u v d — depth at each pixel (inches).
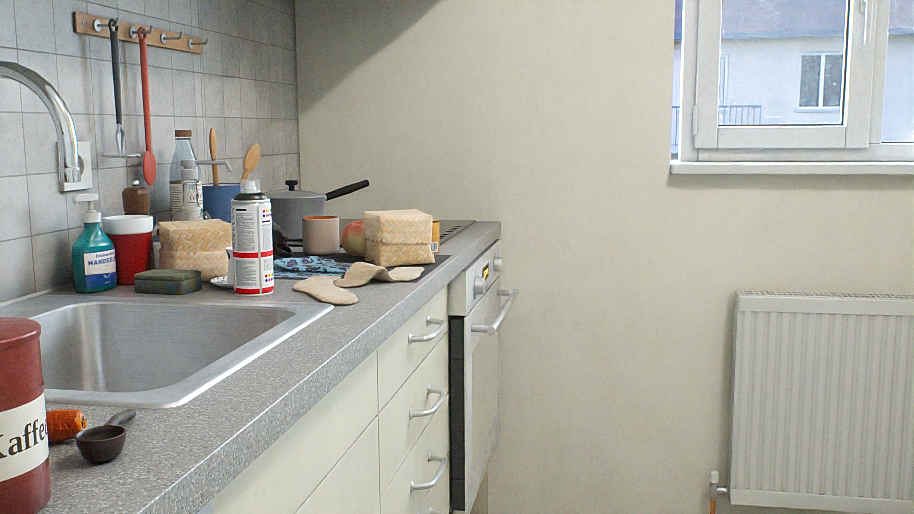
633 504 103.61
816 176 94.76
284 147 100.00
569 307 101.66
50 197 58.87
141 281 58.15
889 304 91.46
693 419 100.90
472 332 82.30
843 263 95.52
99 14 64.00
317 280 60.90
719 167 94.56
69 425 30.17
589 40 97.03
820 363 93.60
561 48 97.70
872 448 93.87
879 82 95.75
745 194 96.35
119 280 61.23
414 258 68.73
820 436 94.68
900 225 93.93
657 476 102.61
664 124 96.86
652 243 98.92
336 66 102.62
